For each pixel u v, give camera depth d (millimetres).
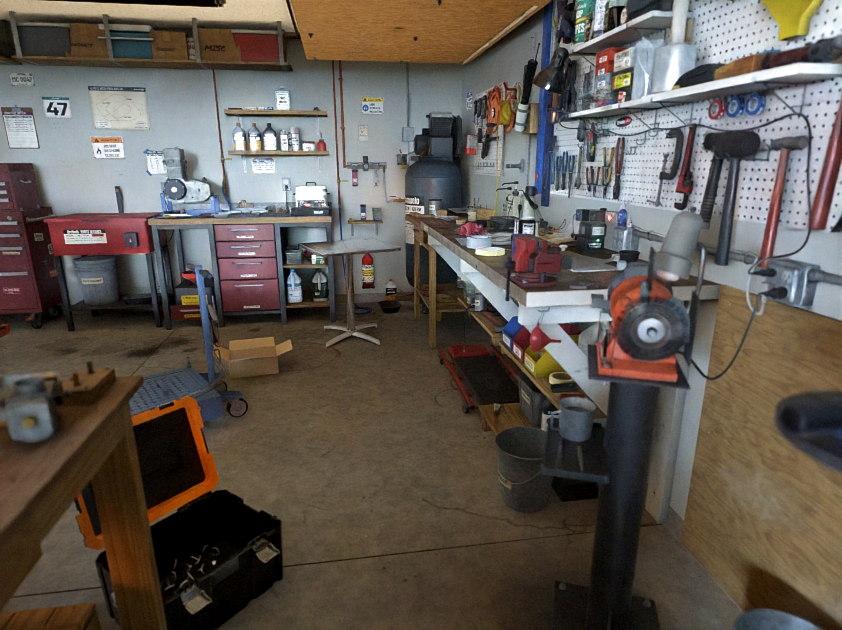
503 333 2579
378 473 2352
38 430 873
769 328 1462
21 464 833
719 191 1612
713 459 1710
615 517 1382
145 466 1762
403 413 2915
